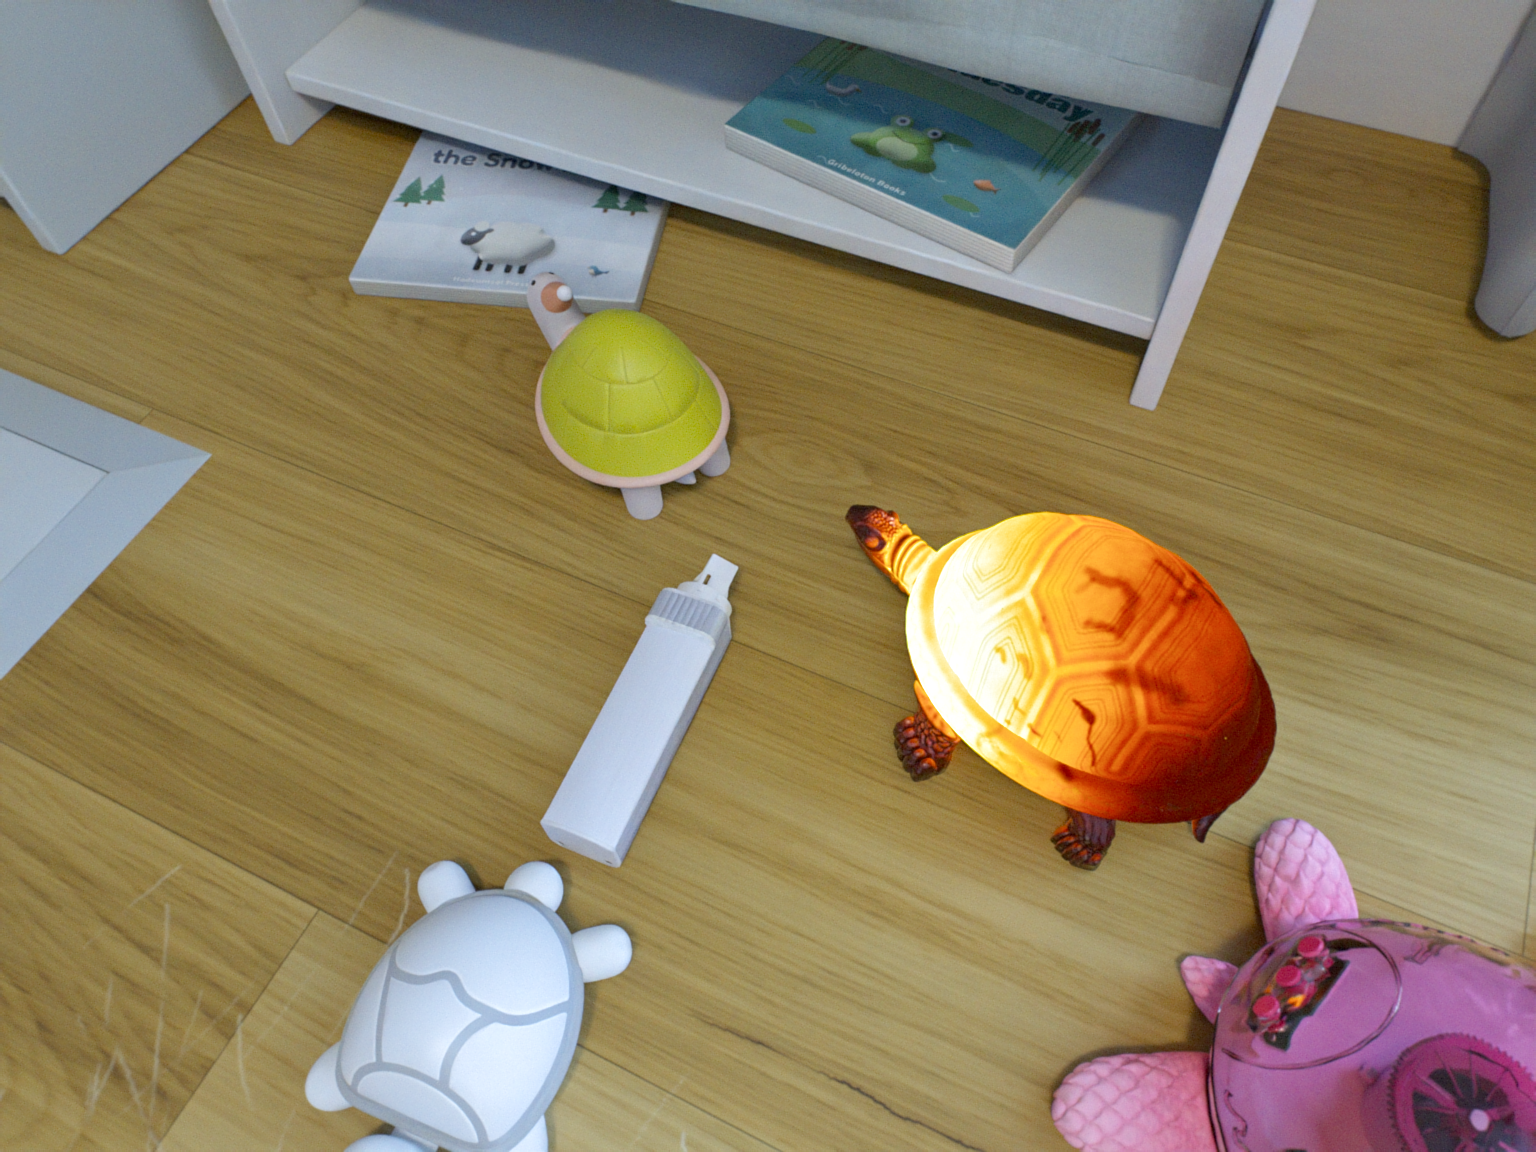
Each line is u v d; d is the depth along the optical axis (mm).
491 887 470
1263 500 569
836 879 468
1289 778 487
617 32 740
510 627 541
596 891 468
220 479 597
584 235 675
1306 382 612
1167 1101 397
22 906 472
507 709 516
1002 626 437
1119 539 437
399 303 668
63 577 561
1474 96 689
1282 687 511
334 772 501
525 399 622
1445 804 478
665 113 689
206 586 559
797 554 559
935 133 642
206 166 746
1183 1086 399
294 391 631
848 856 473
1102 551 430
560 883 453
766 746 502
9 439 606
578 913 463
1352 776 486
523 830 484
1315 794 482
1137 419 601
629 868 473
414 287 659
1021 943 451
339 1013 444
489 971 403
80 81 670
